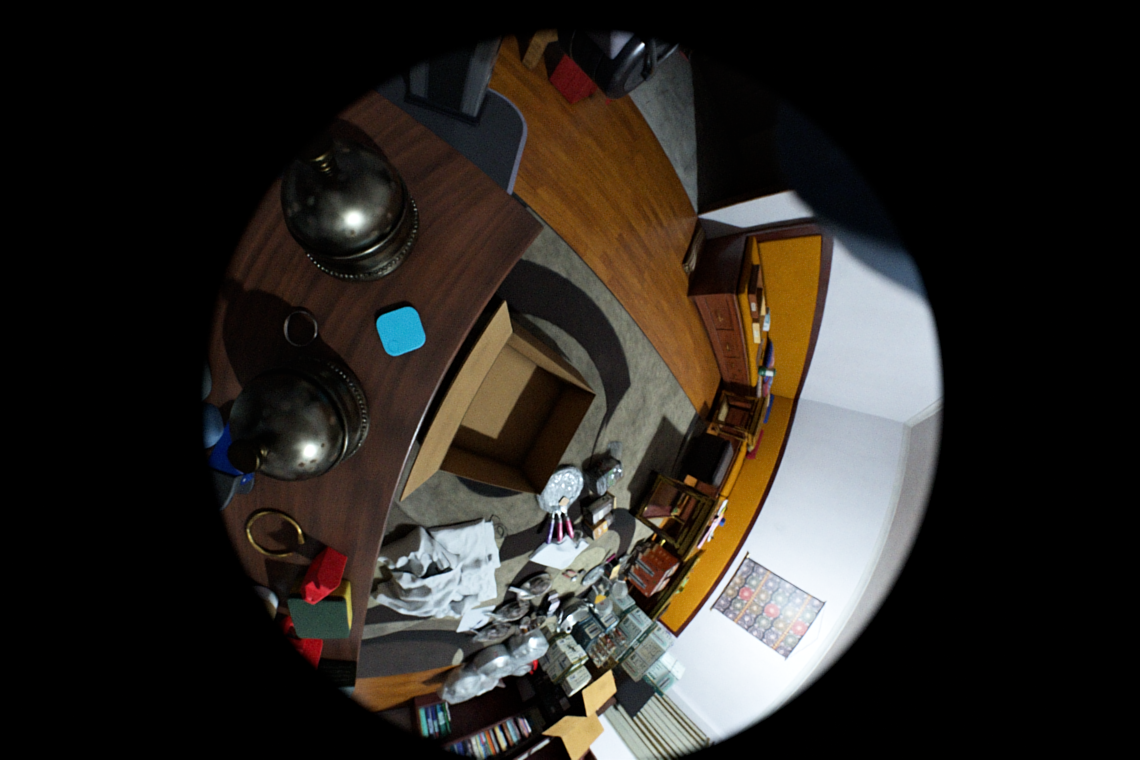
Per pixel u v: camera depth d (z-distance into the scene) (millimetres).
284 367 73
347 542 138
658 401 1415
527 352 676
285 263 73
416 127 89
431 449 367
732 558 2242
